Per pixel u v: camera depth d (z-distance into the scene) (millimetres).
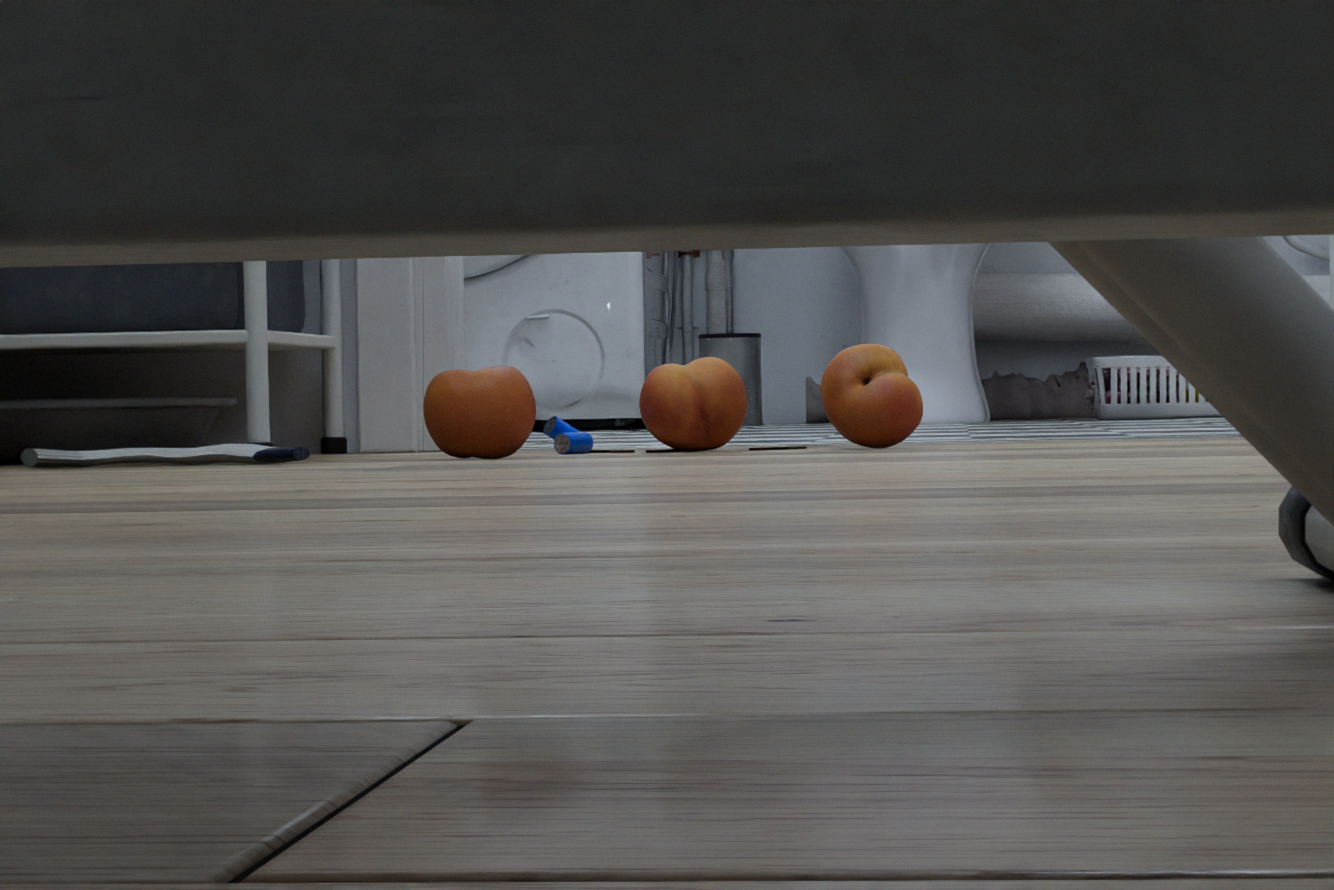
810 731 402
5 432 2521
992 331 4745
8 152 253
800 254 4883
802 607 639
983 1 245
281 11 250
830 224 249
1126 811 320
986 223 249
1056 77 244
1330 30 242
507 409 2362
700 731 404
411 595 705
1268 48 243
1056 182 245
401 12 250
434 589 731
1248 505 1139
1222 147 243
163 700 464
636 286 4373
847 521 1074
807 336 4885
